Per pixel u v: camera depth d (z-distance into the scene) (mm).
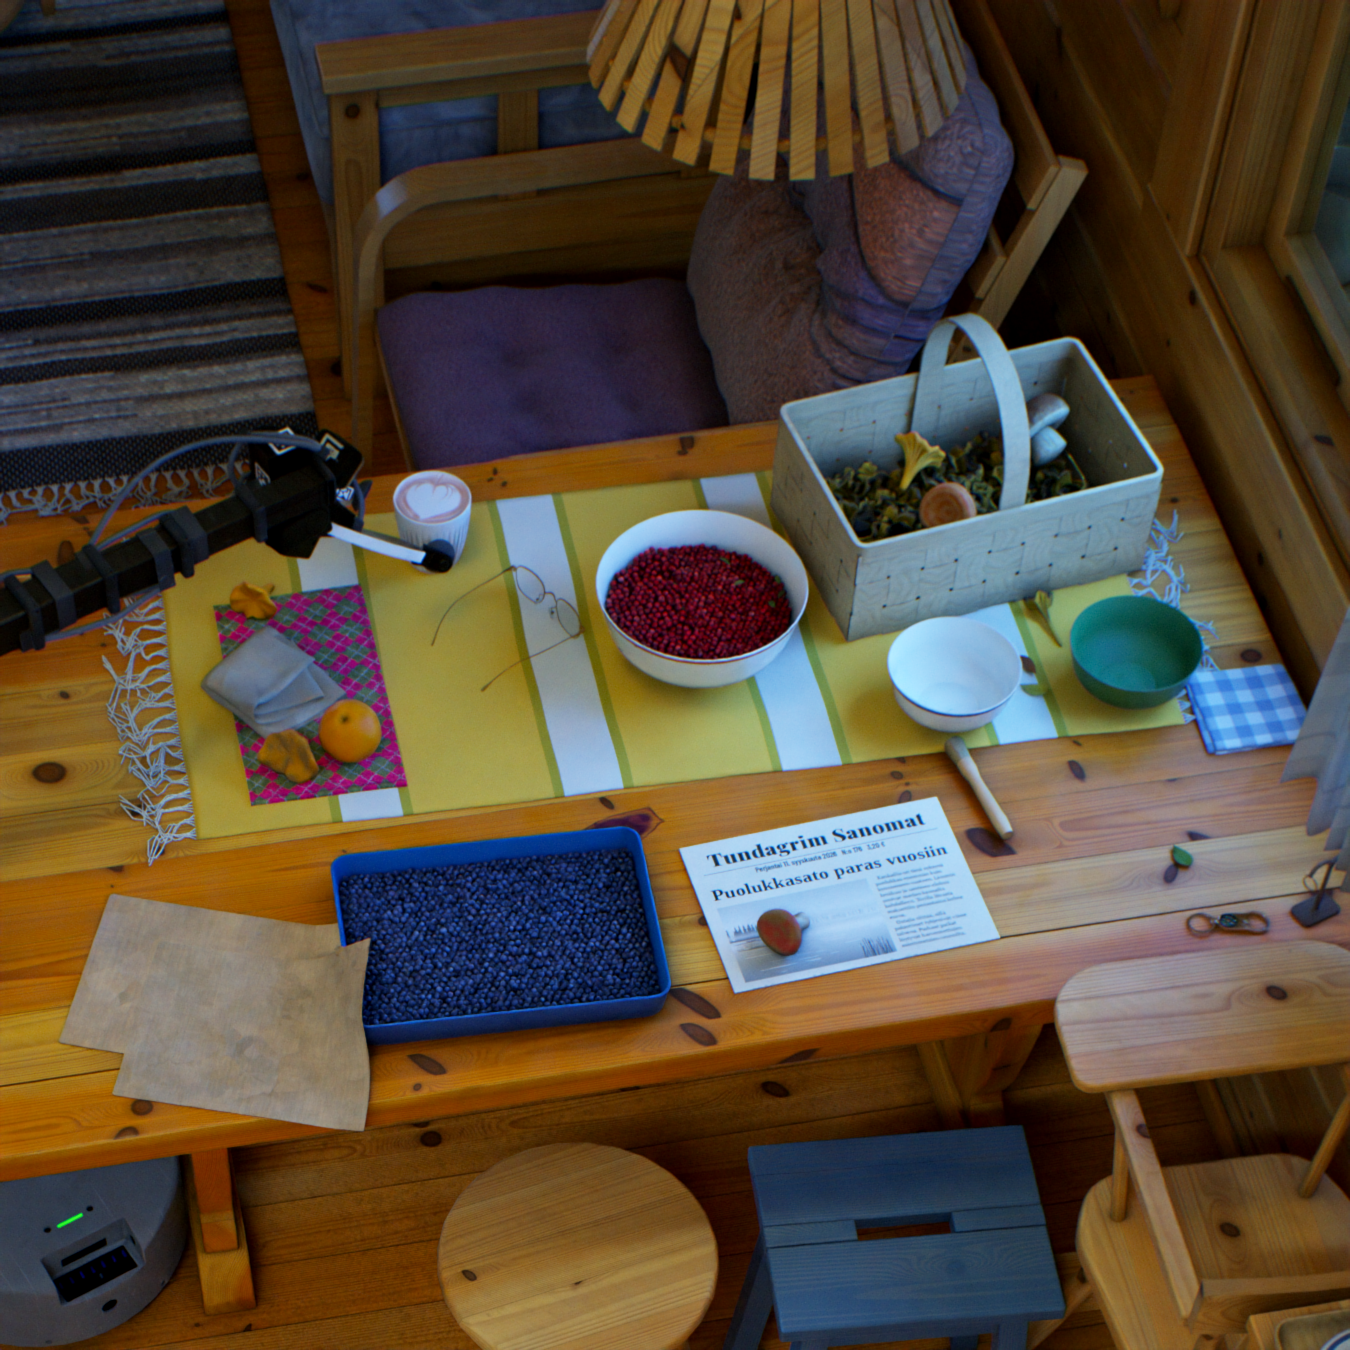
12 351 4920
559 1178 3499
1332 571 3398
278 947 3322
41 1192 3846
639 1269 3431
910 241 3822
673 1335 3384
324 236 5079
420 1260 3980
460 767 3460
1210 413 3672
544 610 3593
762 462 3728
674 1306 3404
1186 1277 3063
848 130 2676
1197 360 3686
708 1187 4041
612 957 3287
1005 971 3300
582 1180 3497
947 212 3788
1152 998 3235
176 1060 3238
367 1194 4037
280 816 3422
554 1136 4086
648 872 3378
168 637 3572
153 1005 3278
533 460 3732
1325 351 3488
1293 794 3435
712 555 3557
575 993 3263
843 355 3961
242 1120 3199
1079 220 4085
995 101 3816
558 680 3532
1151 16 3713
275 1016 3269
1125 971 3255
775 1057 3276
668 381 4281
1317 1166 3303
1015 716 3498
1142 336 3911
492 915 3318
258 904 3356
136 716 3507
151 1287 3896
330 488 3237
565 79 4452
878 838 3400
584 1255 3442
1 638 3107
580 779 3450
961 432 3689
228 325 4951
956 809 3425
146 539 3159
